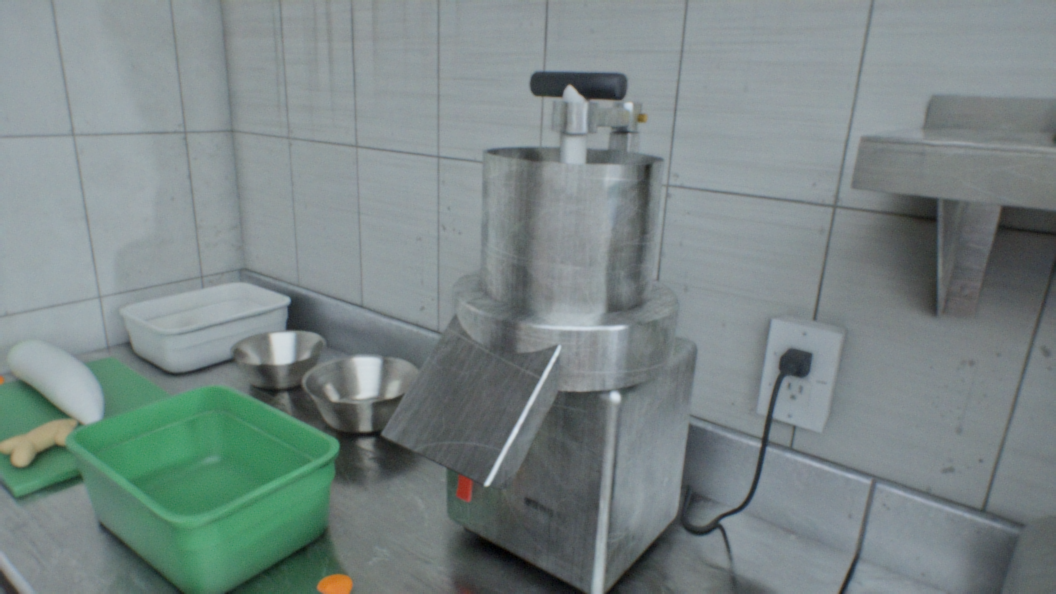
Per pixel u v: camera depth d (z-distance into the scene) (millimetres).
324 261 1321
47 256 1194
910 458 747
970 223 660
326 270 1324
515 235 614
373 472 922
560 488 676
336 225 1273
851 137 711
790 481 821
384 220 1188
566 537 686
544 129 942
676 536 814
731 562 773
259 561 715
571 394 640
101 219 1251
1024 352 661
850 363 763
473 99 1006
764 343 818
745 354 836
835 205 735
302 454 822
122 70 1225
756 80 756
